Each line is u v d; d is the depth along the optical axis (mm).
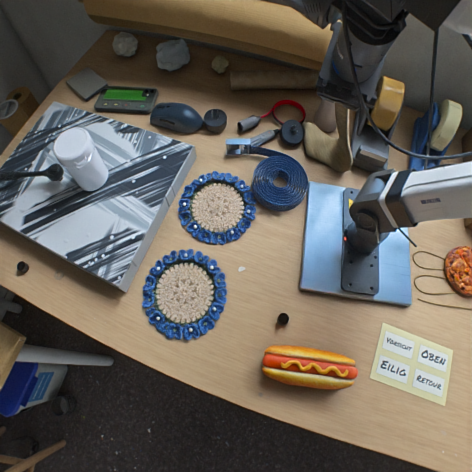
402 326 489
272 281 521
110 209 528
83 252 493
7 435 1098
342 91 356
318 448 1123
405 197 361
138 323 487
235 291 513
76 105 691
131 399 1190
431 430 418
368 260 513
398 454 405
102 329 480
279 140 648
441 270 532
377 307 503
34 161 572
